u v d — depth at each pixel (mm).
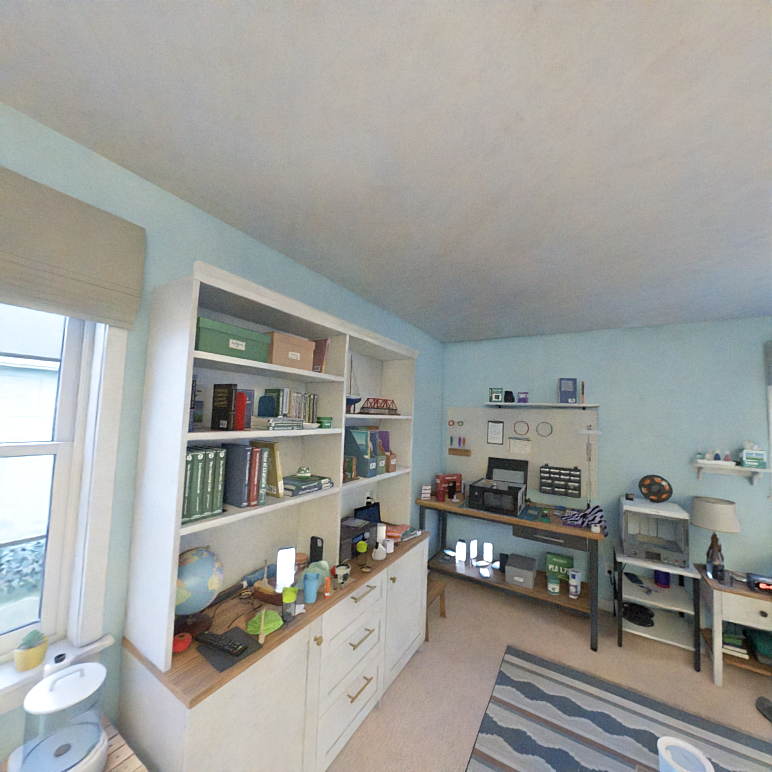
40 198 934
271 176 1170
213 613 1275
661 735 1657
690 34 685
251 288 1220
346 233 1530
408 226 1453
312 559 1665
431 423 3436
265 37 726
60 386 1104
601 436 2896
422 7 661
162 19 697
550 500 3066
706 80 776
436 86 824
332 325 1629
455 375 3651
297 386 1813
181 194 1287
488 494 3036
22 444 1002
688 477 2572
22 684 902
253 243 1604
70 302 1005
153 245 1231
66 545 1081
